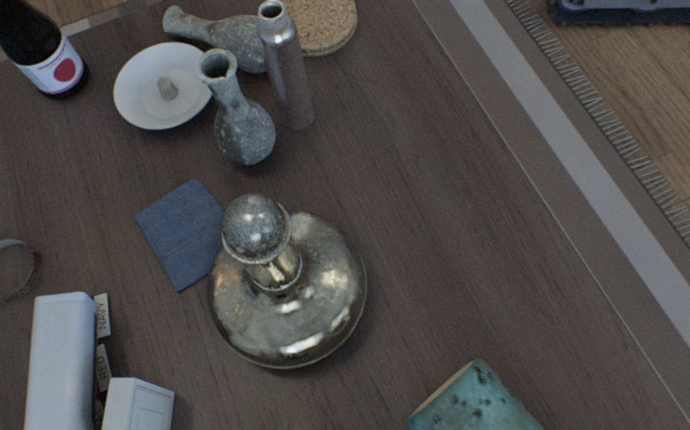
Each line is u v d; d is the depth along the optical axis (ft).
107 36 2.228
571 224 3.315
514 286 1.751
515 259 1.785
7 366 1.736
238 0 2.266
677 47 3.783
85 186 1.969
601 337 1.677
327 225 1.666
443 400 1.349
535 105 3.645
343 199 1.898
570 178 3.431
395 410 1.628
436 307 1.738
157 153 2.006
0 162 2.026
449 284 1.765
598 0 3.692
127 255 1.860
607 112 3.616
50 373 1.496
